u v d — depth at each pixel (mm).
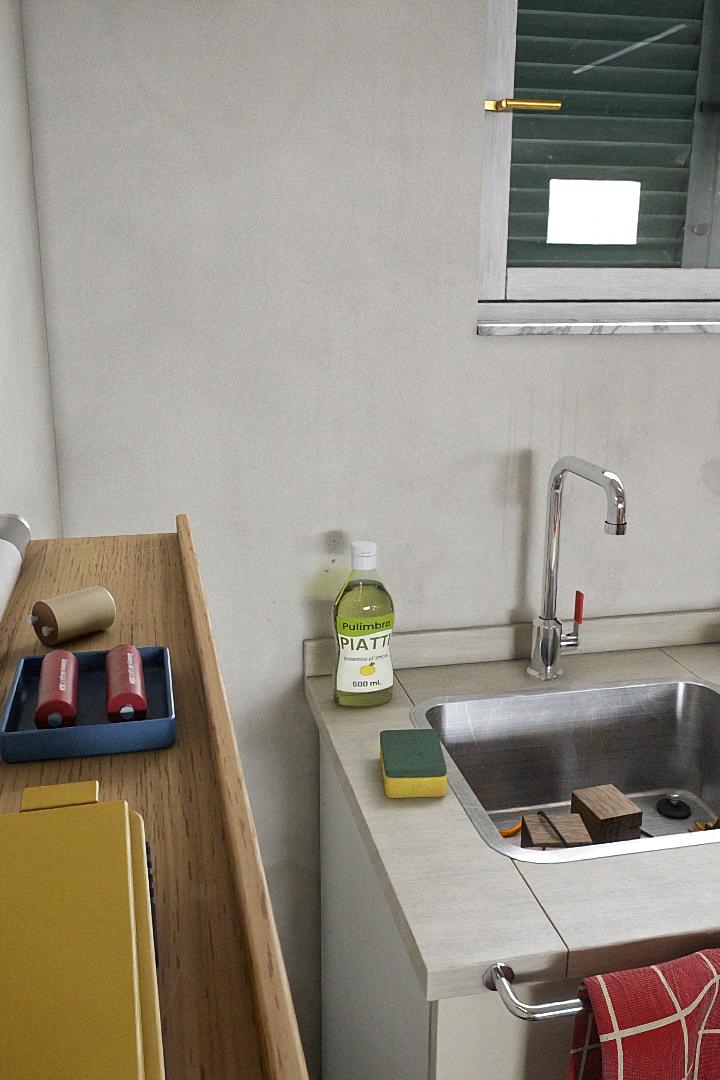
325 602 1322
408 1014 935
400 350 1254
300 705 1354
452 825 980
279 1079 195
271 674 1333
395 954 975
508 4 1288
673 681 1318
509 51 1304
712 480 1400
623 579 1411
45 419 1085
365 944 1124
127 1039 179
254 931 238
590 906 858
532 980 804
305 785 1389
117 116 1113
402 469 1296
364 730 1179
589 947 808
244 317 1201
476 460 1315
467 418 1297
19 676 386
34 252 1066
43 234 1129
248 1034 222
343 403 1256
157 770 338
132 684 364
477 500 1331
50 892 221
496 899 866
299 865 1421
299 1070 197
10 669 421
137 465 1221
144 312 1175
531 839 1131
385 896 913
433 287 1242
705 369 1352
